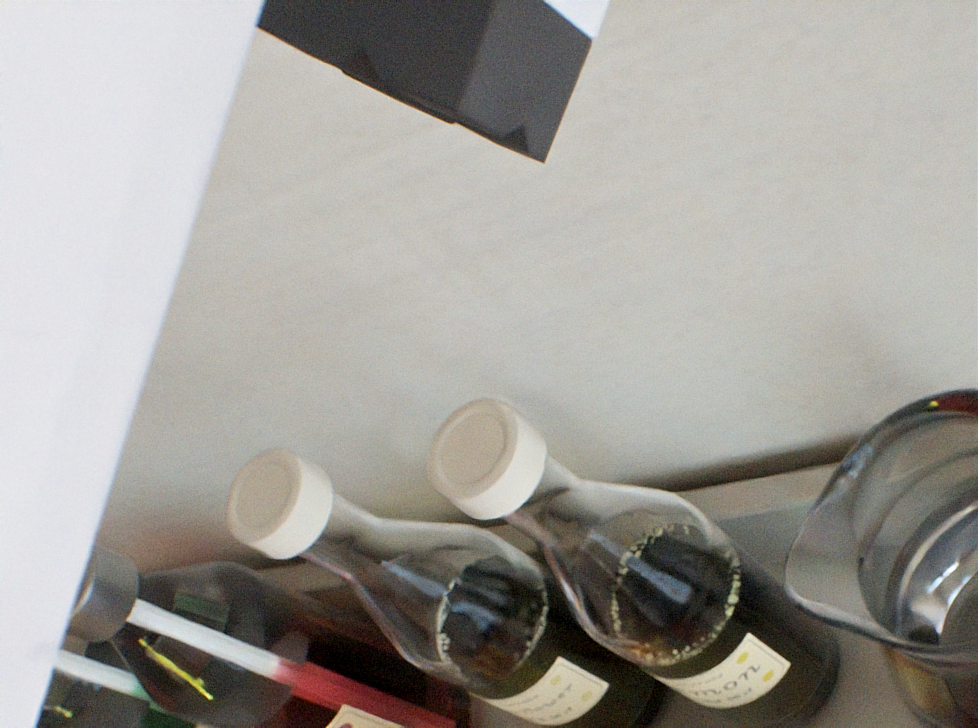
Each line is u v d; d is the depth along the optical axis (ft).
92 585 1.708
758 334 1.696
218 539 2.435
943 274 1.556
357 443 2.039
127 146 0.175
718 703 1.878
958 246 1.503
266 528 1.505
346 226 1.518
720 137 1.349
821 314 1.647
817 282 1.582
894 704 1.979
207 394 1.912
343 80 1.295
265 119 1.353
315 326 1.724
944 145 1.345
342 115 1.342
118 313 0.189
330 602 2.420
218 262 1.597
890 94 1.280
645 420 1.928
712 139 1.352
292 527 1.505
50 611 0.208
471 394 1.878
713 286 1.599
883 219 1.463
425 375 1.832
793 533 2.030
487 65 0.292
